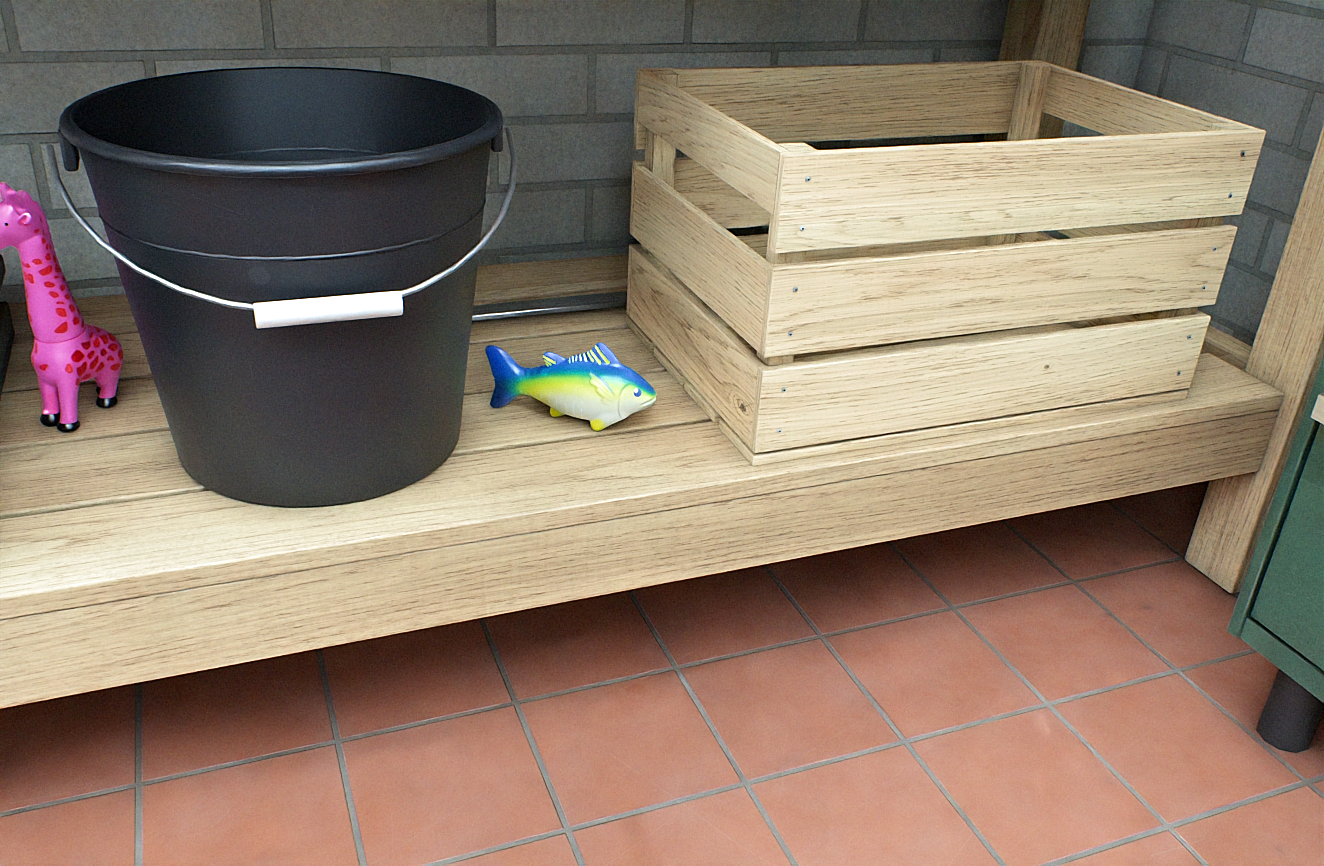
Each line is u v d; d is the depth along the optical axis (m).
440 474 0.886
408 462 0.854
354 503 0.843
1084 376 1.017
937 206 0.874
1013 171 0.885
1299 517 0.916
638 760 0.948
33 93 1.091
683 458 0.930
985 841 0.892
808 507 0.947
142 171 0.696
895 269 0.886
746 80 1.084
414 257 0.765
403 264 0.761
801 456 0.939
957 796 0.932
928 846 0.885
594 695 1.014
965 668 1.075
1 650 0.743
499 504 0.853
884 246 1.230
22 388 0.974
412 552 0.825
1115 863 0.880
